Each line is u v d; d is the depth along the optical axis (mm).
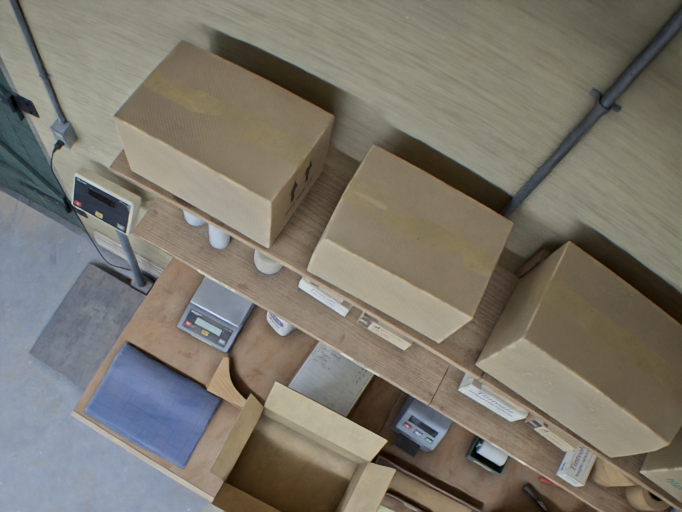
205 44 1168
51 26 1371
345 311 1490
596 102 767
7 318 2923
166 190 1217
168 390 1947
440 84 941
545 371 1010
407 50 910
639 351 970
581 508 1964
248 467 1940
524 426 1496
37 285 2960
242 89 1050
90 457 2818
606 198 946
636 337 976
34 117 1983
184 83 1049
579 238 1085
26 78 1721
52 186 2620
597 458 1439
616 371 961
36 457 2806
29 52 1553
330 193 1231
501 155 1014
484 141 1008
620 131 801
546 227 1118
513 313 1102
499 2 725
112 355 1995
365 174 1058
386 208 1050
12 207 3033
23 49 1552
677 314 1086
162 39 1220
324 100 1151
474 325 1192
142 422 1951
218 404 1978
